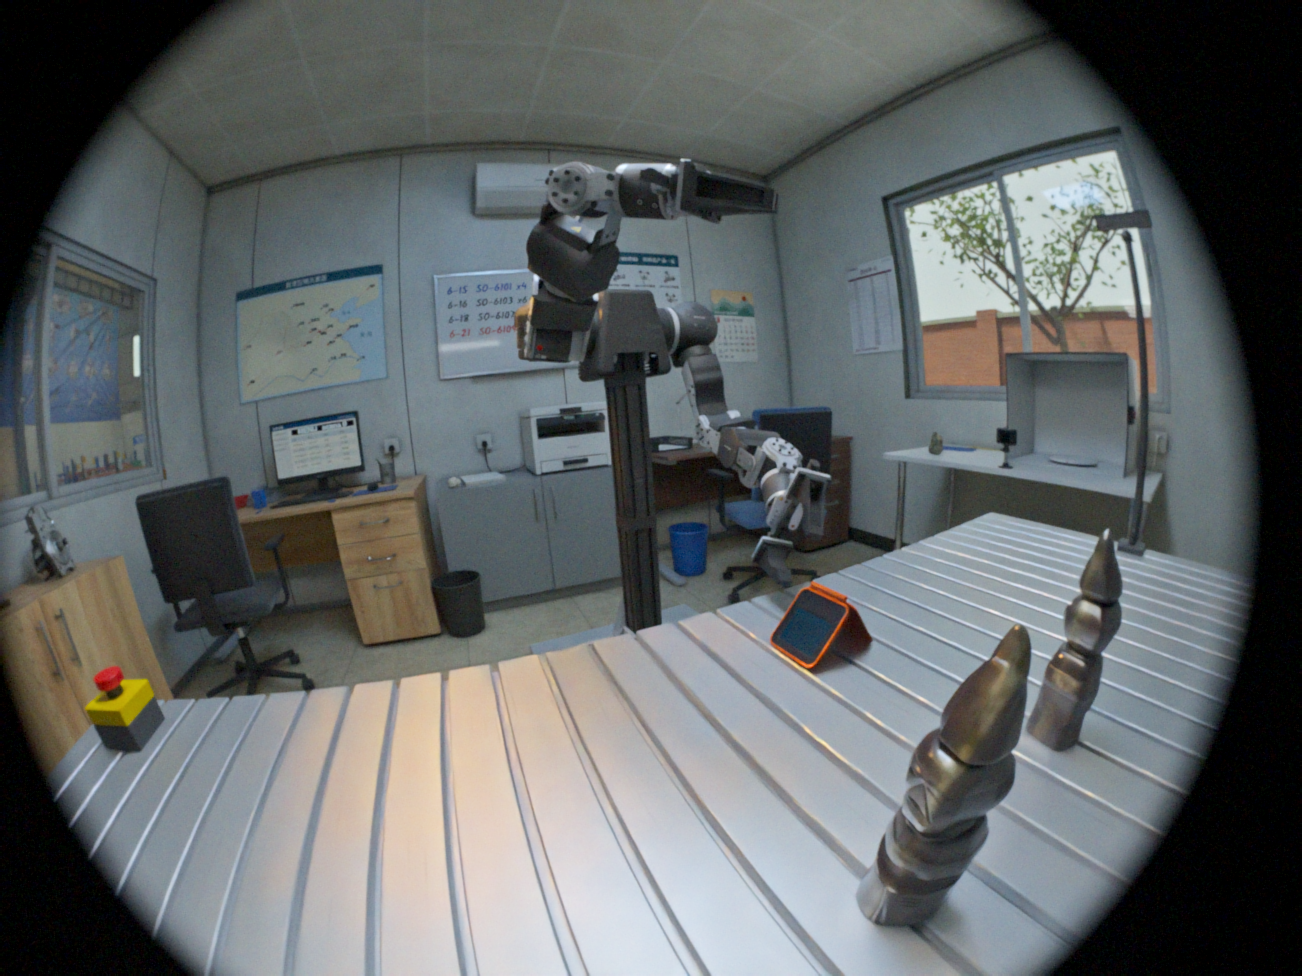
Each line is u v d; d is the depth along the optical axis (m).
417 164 2.181
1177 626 0.255
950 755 0.135
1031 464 1.359
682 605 1.232
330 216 2.064
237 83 0.986
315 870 0.191
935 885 0.131
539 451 2.351
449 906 0.186
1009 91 1.050
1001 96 1.107
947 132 1.508
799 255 2.931
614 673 0.451
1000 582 0.507
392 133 1.916
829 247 2.638
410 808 0.265
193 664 1.560
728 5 1.173
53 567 0.603
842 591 0.578
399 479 2.440
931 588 0.538
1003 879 0.137
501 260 2.498
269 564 2.151
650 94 1.931
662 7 1.212
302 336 2.155
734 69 1.667
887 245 2.191
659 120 2.216
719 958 0.150
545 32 1.342
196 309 1.827
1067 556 0.529
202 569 1.175
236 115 1.195
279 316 2.076
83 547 0.912
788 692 0.383
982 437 1.900
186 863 0.155
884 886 0.146
